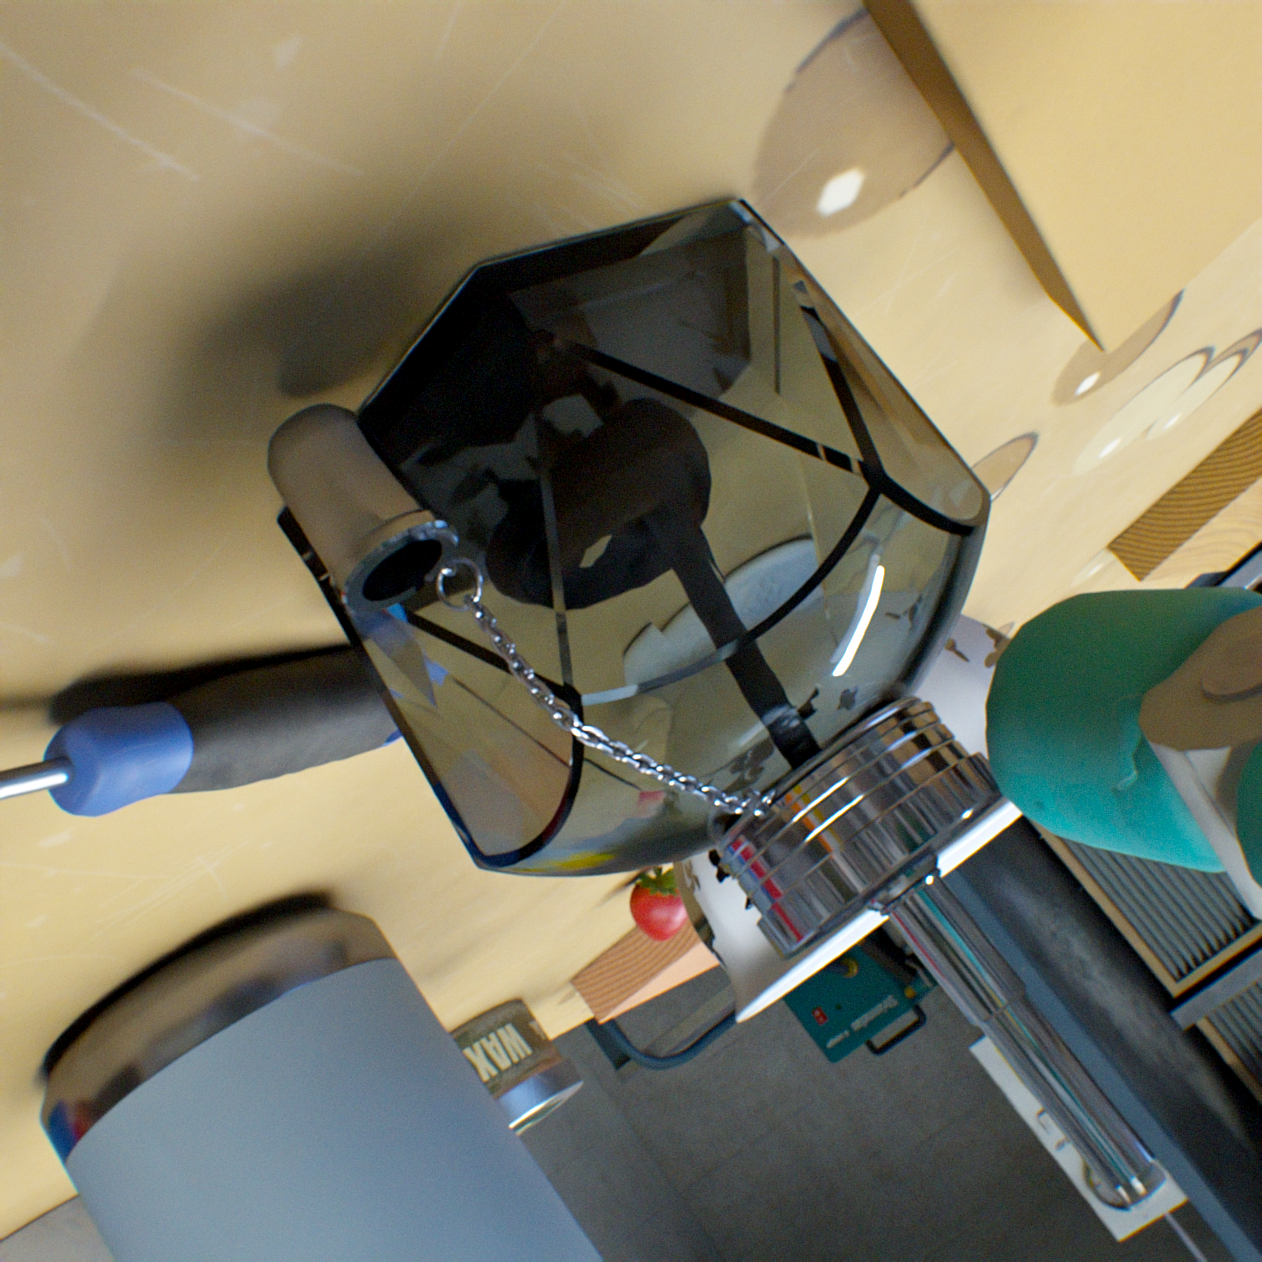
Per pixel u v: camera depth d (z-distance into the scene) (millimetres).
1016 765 103
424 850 303
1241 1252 2009
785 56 141
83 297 108
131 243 106
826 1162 3225
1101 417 370
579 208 141
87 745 149
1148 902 2643
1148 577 570
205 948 253
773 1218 3291
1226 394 462
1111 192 182
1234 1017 2543
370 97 110
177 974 247
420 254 131
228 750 164
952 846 232
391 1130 241
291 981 251
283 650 181
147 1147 235
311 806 236
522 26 114
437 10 106
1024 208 172
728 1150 3347
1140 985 2571
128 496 133
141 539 140
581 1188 3175
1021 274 239
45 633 143
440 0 105
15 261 100
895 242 196
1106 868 2676
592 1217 3129
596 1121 3391
